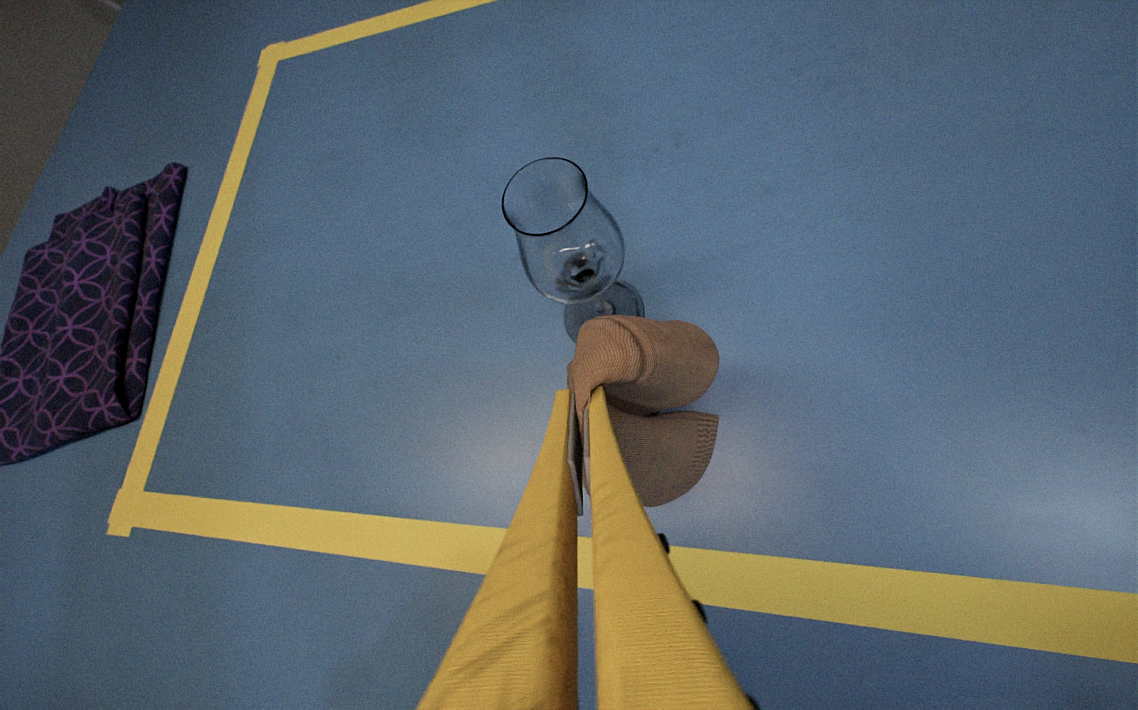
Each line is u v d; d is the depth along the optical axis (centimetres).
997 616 19.1
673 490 20.2
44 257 47.5
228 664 28.4
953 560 20.1
